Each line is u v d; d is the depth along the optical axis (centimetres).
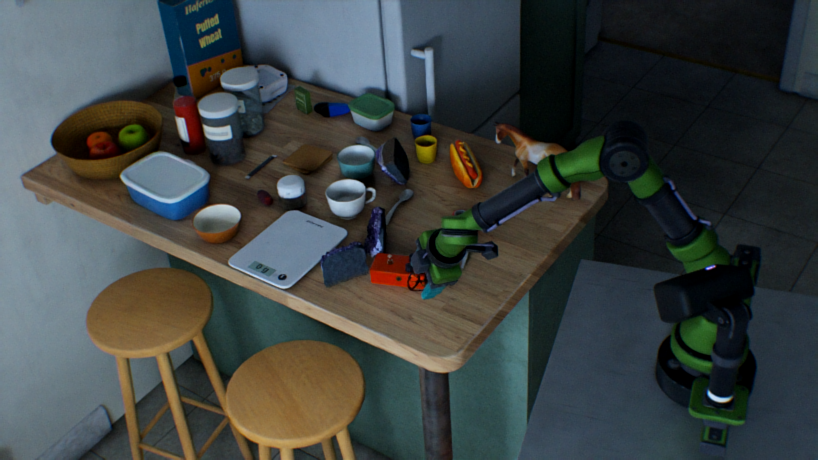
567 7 345.0
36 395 279.6
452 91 280.5
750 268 138.4
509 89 308.6
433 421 212.1
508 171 239.0
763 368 187.0
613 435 177.1
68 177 249.6
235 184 242.4
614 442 175.9
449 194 233.4
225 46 276.6
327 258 206.6
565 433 178.2
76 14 251.0
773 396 181.6
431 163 243.7
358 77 267.2
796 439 173.7
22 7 237.8
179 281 258.5
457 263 180.4
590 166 159.2
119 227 236.5
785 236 356.3
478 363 243.8
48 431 287.7
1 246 254.3
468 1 272.4
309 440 215.5
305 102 262.8
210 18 268.9
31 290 266.6
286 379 229.0
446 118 282.4
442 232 175.1
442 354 193.4
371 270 209.0
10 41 238.0
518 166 240.3
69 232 271.1
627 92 438.5
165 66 280.9
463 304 204.0
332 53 268.0
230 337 307.3
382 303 205.8
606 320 199.6
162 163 239.8
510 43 299.8
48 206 262.5
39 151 254.7
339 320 204.3
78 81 257.9
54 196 247.0
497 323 203.3
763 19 481.6
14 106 244.5
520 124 343.4
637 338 195.2
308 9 264.4
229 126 242.7
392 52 255.3
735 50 460.5
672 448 174.0
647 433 177.0
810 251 349.2
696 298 113.3
